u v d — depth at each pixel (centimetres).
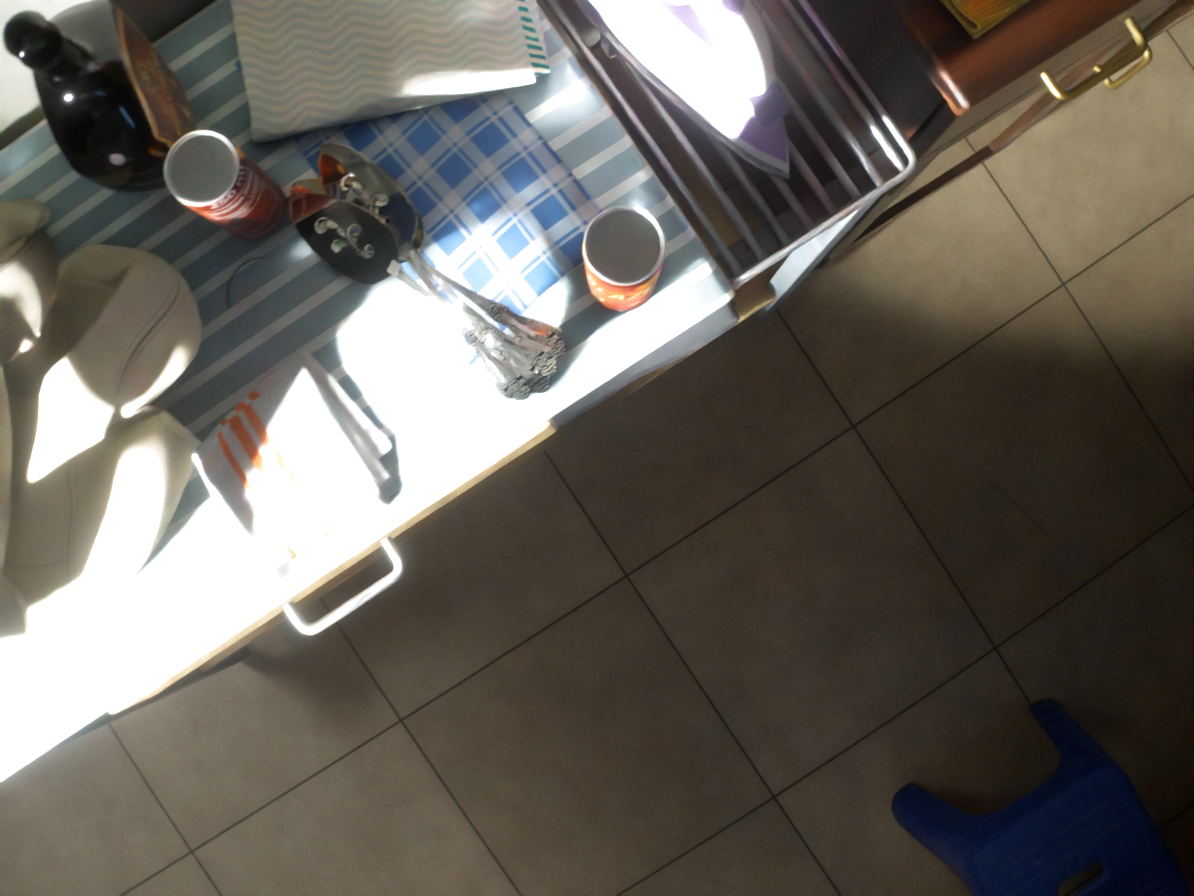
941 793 164.4
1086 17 85.3
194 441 81.2
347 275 84.4
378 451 84.1
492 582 165.8
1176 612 165.1
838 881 164.0
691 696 165.1
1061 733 152.2
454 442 84.3
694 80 82.4
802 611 165.5
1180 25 168.4
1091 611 165.2
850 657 165.2
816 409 166.5
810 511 166.0
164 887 164.4
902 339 166.8
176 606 84.0
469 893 164.2
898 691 165.0
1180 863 163.7
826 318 166.9
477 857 164.4
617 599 165.7
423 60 84.0
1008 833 138.9
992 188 167.5
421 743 165.0
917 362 166.7
